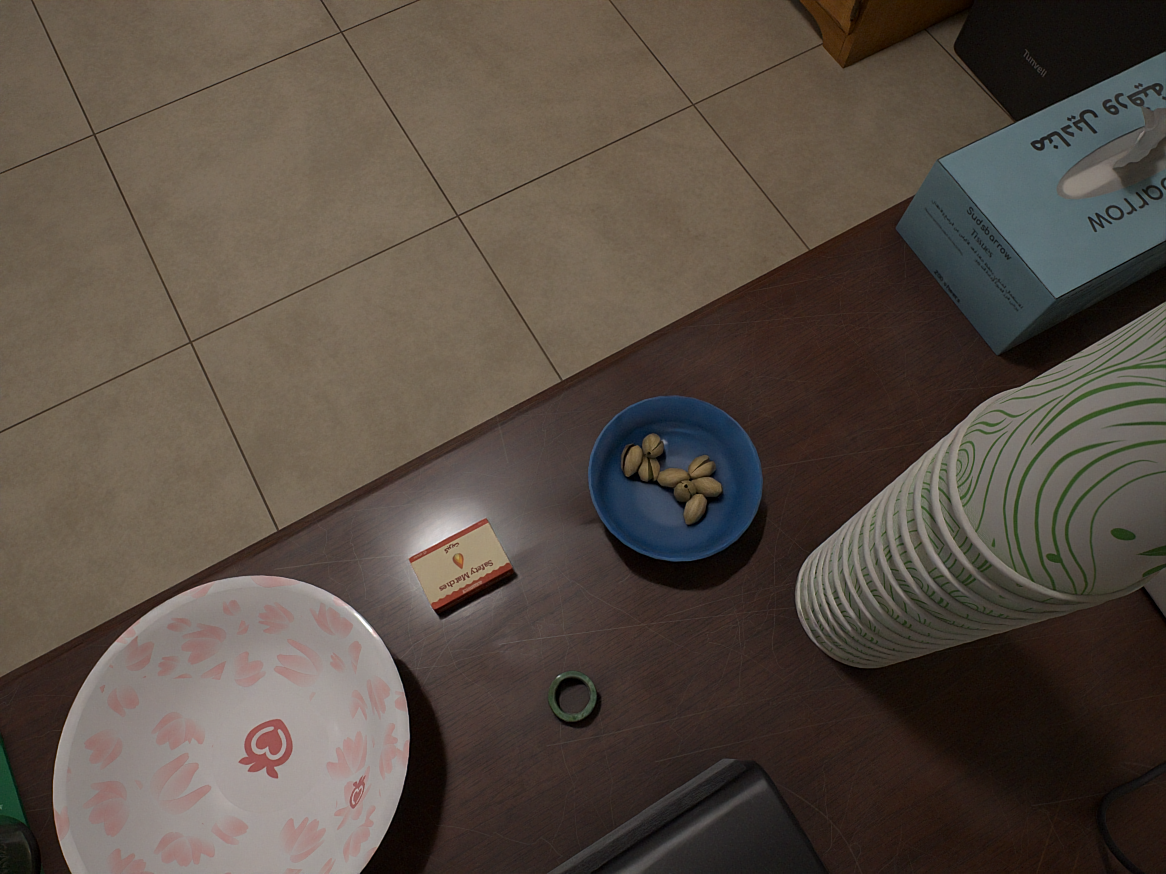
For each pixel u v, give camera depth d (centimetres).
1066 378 24.1
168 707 45.1
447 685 48.4
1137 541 23.5
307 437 112.7
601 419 54.4
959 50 136.3
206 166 129.0
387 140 130.9
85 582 105.5
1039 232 50.9
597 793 46.3
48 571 106.0
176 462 111.4
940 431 54.2
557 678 47.2
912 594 35.0
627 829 41.2
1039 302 50.5
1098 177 52.6
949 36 139.2
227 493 109.8
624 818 45.8
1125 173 52.7
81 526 108.1
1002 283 52.6
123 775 42.7
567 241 124.2
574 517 52.0
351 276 121.9
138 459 111.5
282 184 127.8
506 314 119.7
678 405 51.0
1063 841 45.5
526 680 48.5
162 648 44.0
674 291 121.2
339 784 44.7
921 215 56.6
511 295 120.9
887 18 130.8
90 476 110.6
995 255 52.0
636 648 49.2
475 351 117.5
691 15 140.7
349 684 45.7
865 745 47.3
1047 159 52.9
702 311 58.0
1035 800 46.2
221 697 46.6
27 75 135.4
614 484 51.4
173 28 139.2
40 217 125.5
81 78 135.2
